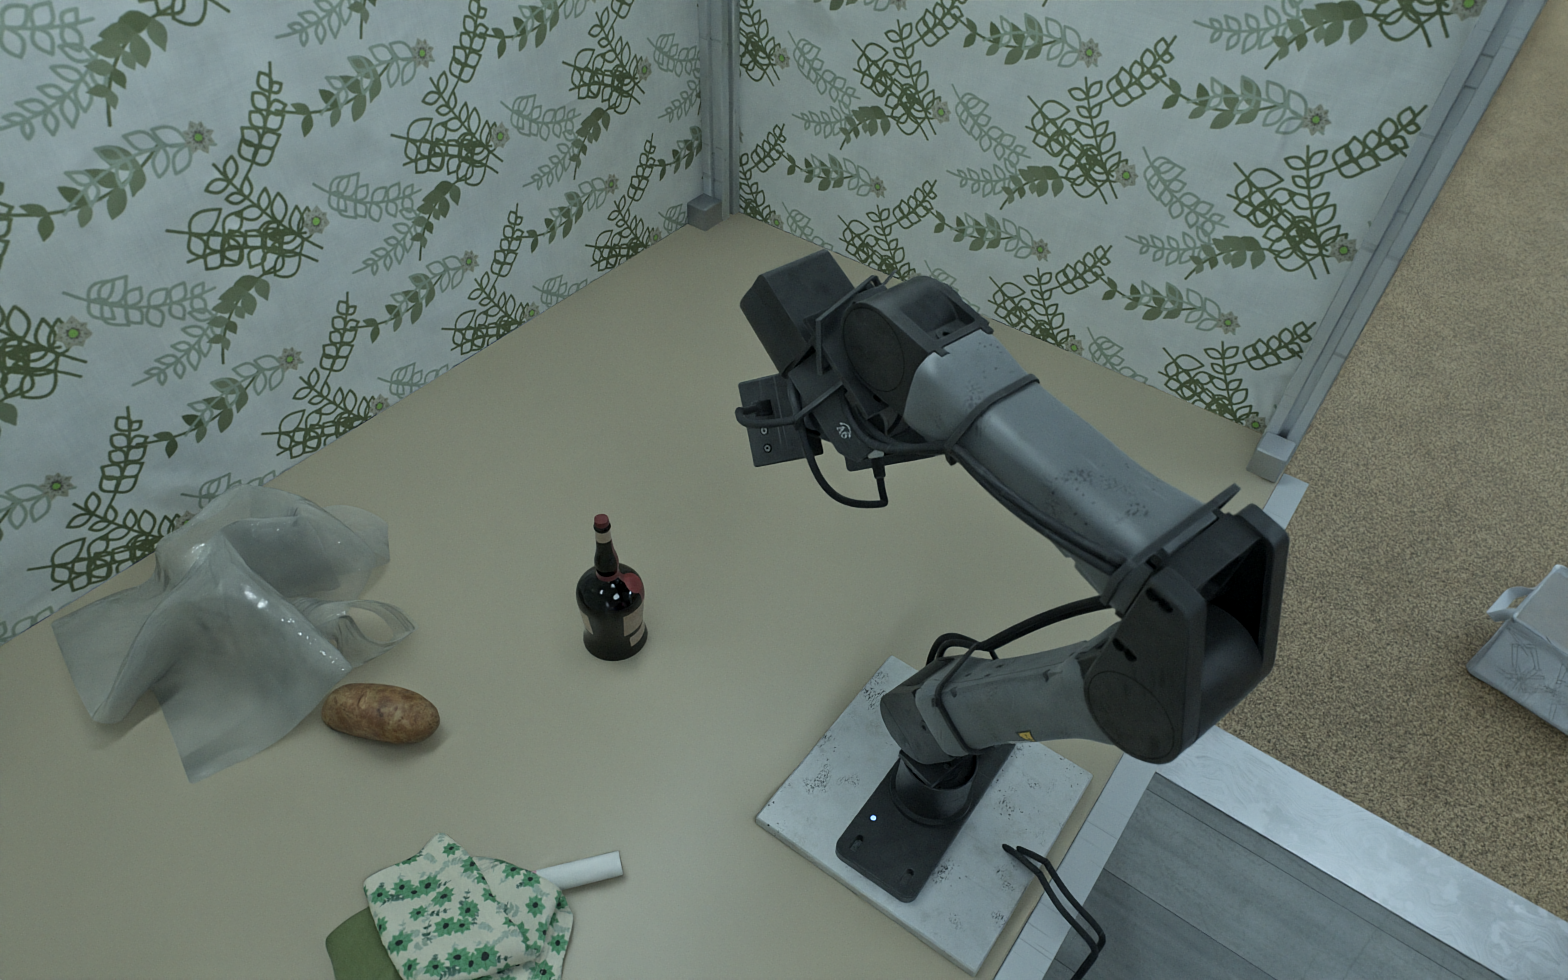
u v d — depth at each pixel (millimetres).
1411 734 1806
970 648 725
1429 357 2612
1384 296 2805
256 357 1013
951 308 586
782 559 1043
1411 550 2125
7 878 783
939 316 581
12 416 850
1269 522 495
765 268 1420
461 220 1146
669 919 781
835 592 1015
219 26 840
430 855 795
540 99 1158
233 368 998
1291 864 1625
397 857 807
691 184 1462
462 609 983
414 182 1070
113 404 916
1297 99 976
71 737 870
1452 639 1961
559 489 1102
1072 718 587
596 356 1267
